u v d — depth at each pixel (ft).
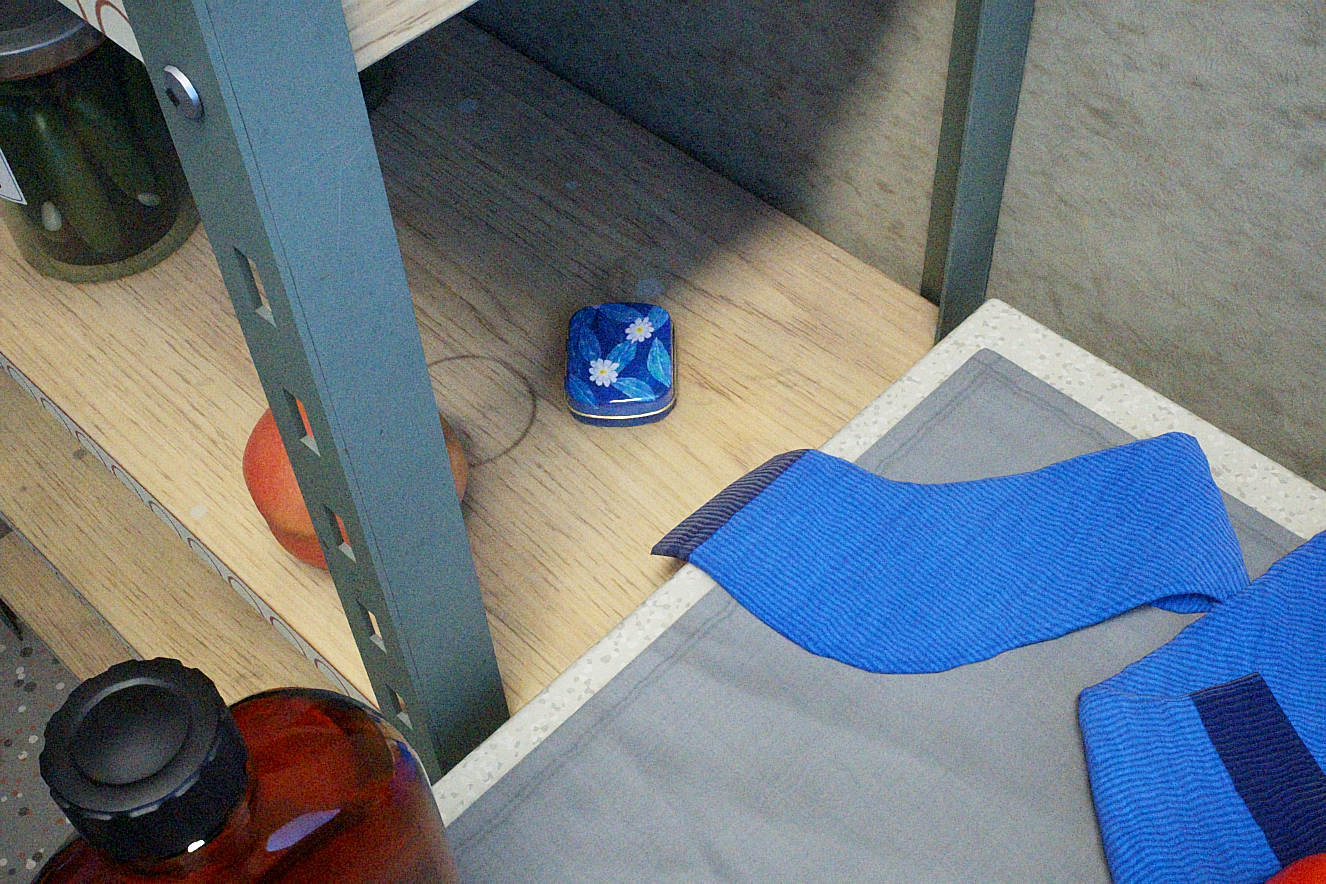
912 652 1.705
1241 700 1.643
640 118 2.603
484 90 2.626
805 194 2.403
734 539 1.807
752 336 2.252
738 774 1.631
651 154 2.510
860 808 1.603
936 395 1.951
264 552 2.036
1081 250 2.048
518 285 2.332
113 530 3.422
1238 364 1.969
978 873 1.555
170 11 1.011
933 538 1.800
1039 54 1.900
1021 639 1.712
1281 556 1.783
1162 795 1.552
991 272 2.202
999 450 1.893
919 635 1.718
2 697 4.950
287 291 1.177
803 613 1.741
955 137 2.059
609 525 2.047
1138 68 1.806
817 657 1.718
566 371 2.152
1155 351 2.061
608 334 2.186
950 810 1.599
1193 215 1.877
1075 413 1.926
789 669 1.709
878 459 1.890
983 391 1.953
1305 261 1.799
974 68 1.824
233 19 1.007
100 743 0.878
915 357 2.217
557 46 2.653
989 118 1.917
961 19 1.927
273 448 1.842
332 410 1.291
